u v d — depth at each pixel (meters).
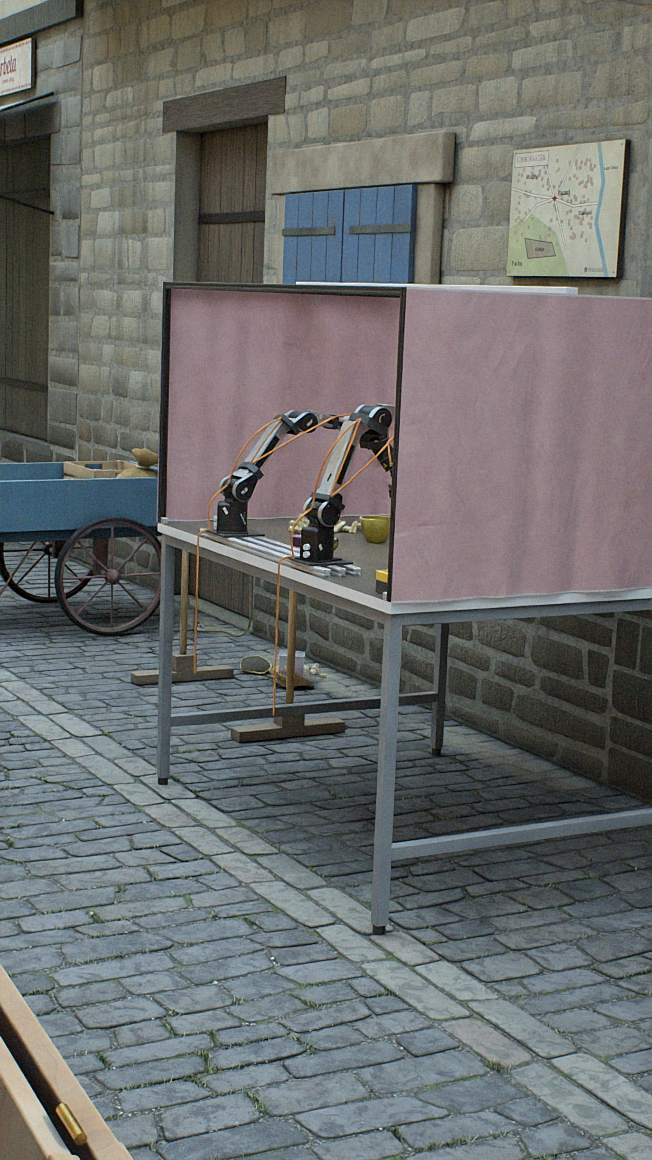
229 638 7.592
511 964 3.936
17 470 7.967
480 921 4.203
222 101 7.703
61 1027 3.505
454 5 6.014
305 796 5.206
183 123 8.090
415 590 3.940
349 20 6.668
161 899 4.275
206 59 7.841
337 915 4.213
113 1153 1.226
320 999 3.697
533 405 4.017
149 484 7.544
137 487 7.518
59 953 3.905
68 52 9.385
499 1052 3.470
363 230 6.485
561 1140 3.111
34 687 6.506
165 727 5.237
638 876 4.590
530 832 4.253
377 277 6.417
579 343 4.049
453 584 3.986
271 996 3.711
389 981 3.808
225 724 6.042
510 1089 3.309
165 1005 3.639
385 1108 3.207
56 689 6.471
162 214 8.366
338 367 5.367
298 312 5.276
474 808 5.162
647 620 5.237
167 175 8.296
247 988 3.741
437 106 6.139
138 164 8.609
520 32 5.670
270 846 4.722
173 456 5.164
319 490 4.357
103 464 8.118
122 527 7.517
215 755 5.636
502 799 5.270
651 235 5.130
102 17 8.936
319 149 6.801
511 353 3.954
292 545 4.321
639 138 5.159
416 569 3.931
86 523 7.430
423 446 3.886
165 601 5.165
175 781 5.319
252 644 7.463
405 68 6.322
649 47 5.101
